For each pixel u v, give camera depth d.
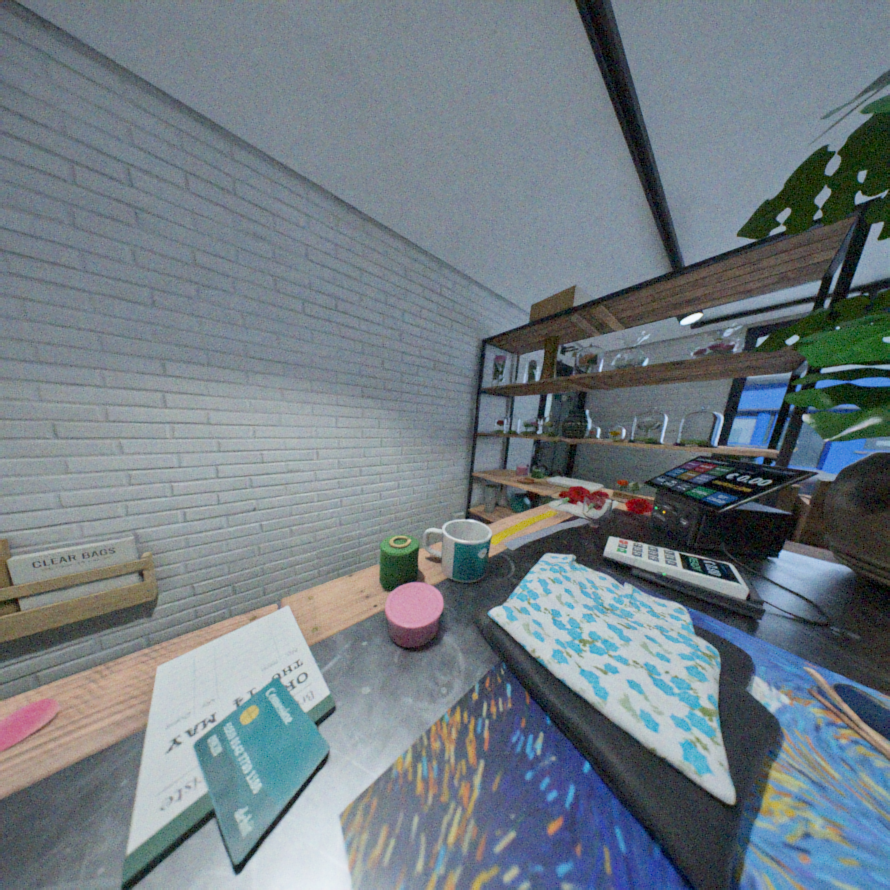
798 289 1.291
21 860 0.123
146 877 0.120
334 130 0.668
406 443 1.244
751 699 0.200
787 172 0.727
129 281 0.622
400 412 1.190
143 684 0.204
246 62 0.547
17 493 0.579
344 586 0.336
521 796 0.150
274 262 0.794
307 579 1.054
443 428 1.382
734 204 0.834
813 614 0.318
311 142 0.699
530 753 0.170
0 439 0.554
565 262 1.156
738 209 0.852
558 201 0.849
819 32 0.475
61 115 0.527
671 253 1.062
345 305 0.947
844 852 0.134
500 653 0.239
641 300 0.907
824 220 0.459
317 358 0.921
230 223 0.716
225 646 0.235
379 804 0.145
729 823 0.133
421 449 1.312
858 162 0.402
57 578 0.605
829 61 0.511
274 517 0.930
